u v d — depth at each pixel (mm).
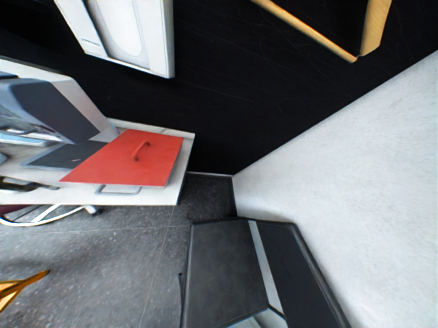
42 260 606
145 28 208
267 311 544
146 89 369
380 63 308
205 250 528
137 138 374
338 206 390
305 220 479
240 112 461
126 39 232
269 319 526
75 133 271
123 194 255
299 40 264
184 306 397
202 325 376
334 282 357
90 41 223
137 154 324
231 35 256
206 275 467
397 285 261
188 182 1240
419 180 266
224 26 243
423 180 261
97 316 535
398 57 296
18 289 473
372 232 311
